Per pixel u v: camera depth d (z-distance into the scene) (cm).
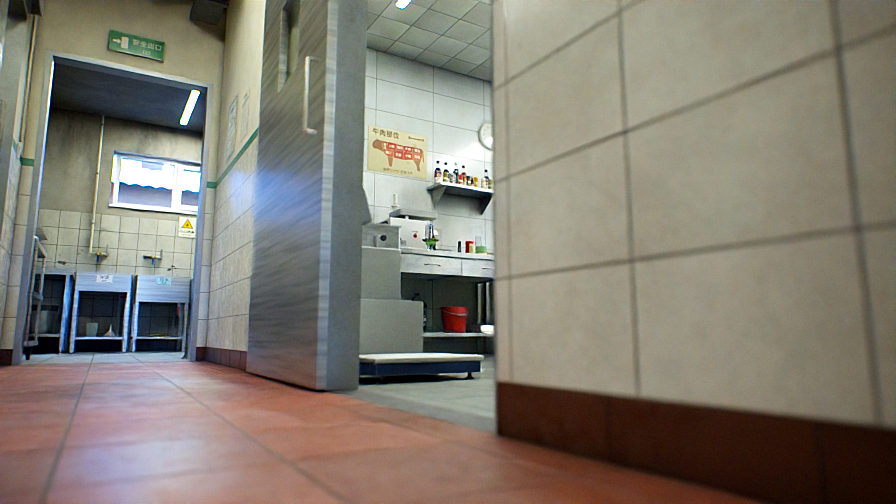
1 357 356.9
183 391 194.1
